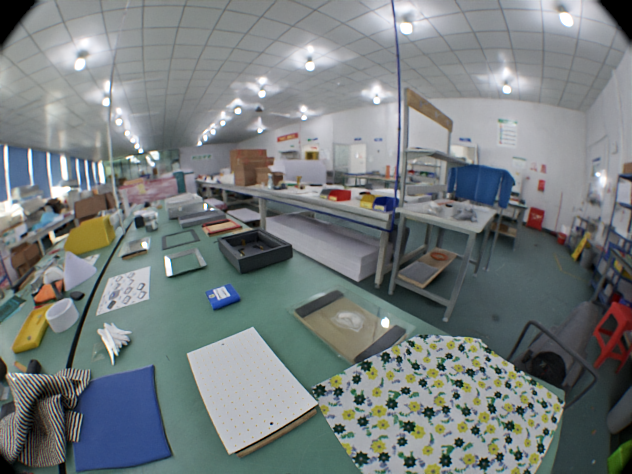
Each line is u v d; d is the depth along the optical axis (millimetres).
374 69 3975
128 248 729
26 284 376
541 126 3133
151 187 3915
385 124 7130
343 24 2243
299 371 304
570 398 494
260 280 566
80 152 6366
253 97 6078
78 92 1943
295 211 4889
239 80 4465
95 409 155
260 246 737
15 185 1946
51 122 2219
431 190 1774
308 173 7434
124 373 237
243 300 479
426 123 5917
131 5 759
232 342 331
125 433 146
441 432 186
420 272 1775
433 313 1523
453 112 5070
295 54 3349
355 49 3093
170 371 273
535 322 535
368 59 3484
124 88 2906
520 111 3454
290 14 1958
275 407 226
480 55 2206
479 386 237
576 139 2396
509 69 2210
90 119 3567
